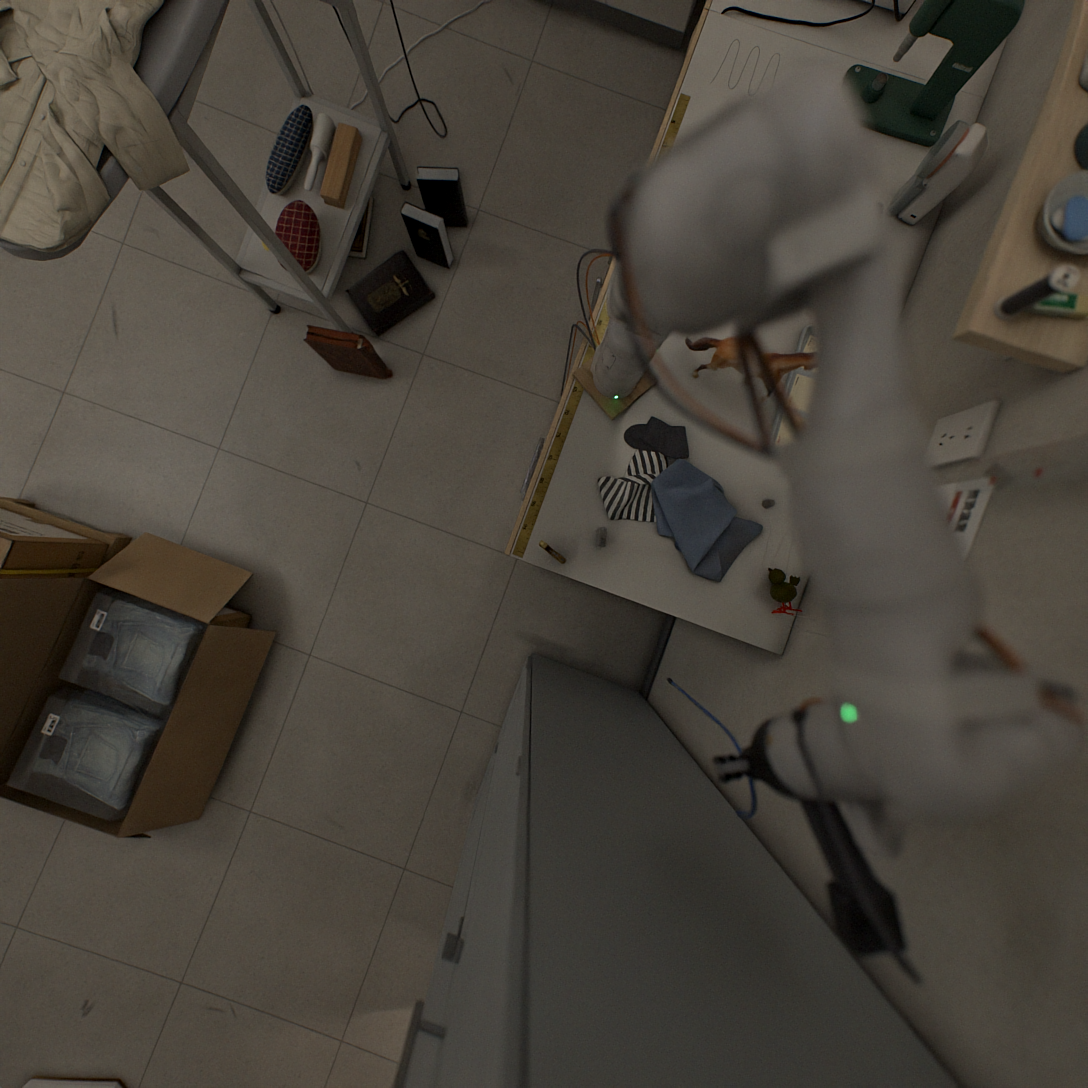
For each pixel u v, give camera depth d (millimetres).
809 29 951
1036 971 413
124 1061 1614
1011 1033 416
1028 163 565
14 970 1624
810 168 204
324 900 1630
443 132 1730
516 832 545
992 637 250
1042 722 233
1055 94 567
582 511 917
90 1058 1614
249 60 1739
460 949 636
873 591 235
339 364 1624
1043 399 584
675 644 1503
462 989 530
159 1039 1616
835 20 951
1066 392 561
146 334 1703
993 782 225
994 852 467
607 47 1741
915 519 223
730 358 809
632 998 378
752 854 707
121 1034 1617
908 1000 498
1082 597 470
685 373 926
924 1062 438
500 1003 349
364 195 1490
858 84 932
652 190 226
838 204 209
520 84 1736
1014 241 556
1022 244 556
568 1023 338
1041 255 556
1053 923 412
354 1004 1619
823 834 389
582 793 701
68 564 1482
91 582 1483
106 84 813
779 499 917
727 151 211
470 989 483
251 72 1738
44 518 1594
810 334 925
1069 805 427
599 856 553
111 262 1713
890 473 223
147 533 1594
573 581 1670
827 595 259
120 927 1629
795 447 250
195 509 1681
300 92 1486
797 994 456
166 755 1460
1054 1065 383
